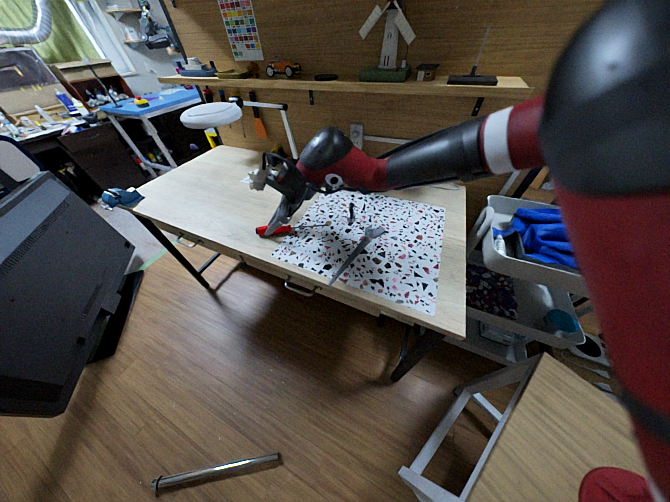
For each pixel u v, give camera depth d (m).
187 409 0.920
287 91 0.833
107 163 1.974
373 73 0.580
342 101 0.772
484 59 0.553
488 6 0.494
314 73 0.748
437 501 0.435
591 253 0.130
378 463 0.779
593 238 0.127
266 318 1.193
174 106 1.922
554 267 0.551
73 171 1.871
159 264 1.517
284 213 0.530
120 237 1.387
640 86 0.100
